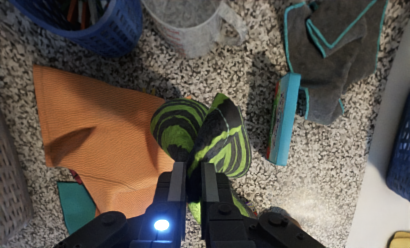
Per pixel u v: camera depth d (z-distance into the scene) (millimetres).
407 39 405
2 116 378
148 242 65
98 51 313
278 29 350
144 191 457
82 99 366
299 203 493
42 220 478
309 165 458
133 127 396
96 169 371
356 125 424
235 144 197
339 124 423
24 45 344
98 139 377
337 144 440
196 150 108
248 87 389
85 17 283
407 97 444
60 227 488
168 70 370
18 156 415
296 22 333
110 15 240
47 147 408
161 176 110
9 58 350
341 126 425
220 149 125
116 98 364
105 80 370
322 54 348
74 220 473
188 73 374
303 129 426
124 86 377
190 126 176
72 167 368
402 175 462
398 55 415
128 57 357
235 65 372
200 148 109
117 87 365
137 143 406
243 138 226
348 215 511
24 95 372
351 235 593
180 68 370
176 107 240
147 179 406
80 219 474
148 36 346
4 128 381
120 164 388
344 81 351
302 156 449
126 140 398
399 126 467
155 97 373
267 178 466
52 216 475
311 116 389
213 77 379
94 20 284
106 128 390
